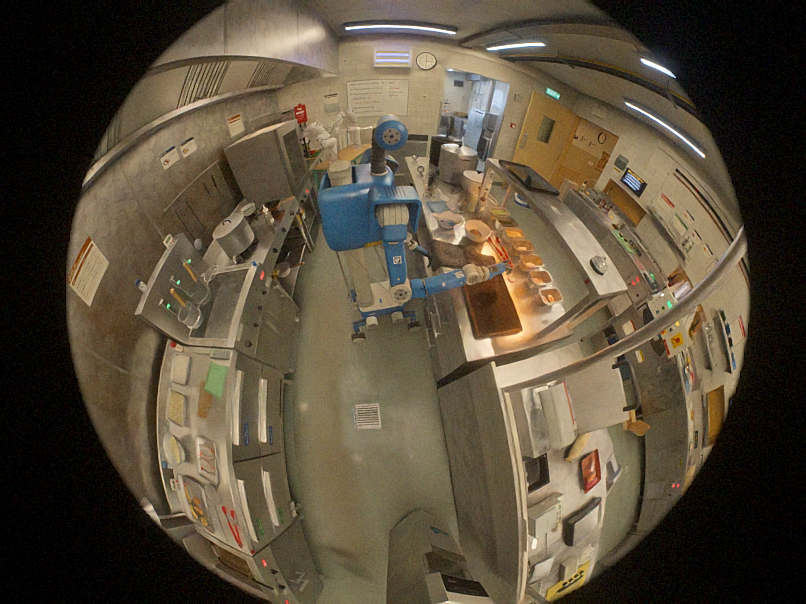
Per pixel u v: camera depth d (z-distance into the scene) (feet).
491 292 3.140
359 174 2.300
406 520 2.598
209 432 1.579
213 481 1.079
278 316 4.240
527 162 9.443
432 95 6.651
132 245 1.129
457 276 2.699
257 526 1.020
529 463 1.576
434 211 4.245
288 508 2.061
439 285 2.710
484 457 1.837
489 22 1.744
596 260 1.701
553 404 1.570
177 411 1.489
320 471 3.319
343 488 3.132
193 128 1.847
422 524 2.234
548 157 8.946
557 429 1.567
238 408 2.101
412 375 4.953
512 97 6.378
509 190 4.059
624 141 3.889
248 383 2.658
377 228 2.612
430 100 6.887
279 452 2.851
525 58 3.433
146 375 1.254
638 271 4.214
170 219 2.123
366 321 4.816
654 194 3.435
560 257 7.999
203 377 2.060
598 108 4.269
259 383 2.995
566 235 2.062
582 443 1.555
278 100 5.343
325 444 3.759
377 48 4.268
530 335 2.736
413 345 5.424
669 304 2.067
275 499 1.903
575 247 1.941
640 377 2.786
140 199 1.092
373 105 6.859
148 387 1.211
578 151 8.531
